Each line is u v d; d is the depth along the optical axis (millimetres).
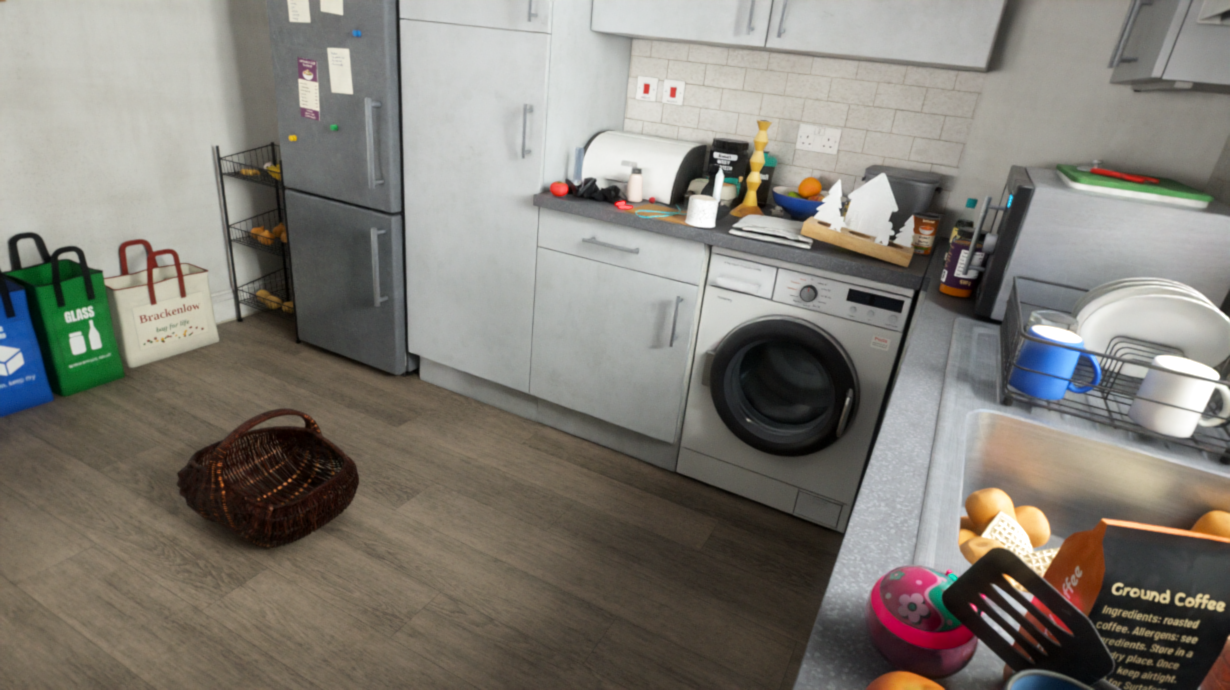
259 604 1699
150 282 2702
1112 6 1883
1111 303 1084
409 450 2395
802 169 2390
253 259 3295
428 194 2473
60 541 1827
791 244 1894
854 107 2251
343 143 2533
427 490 2195
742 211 2217
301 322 2982
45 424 2315
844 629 592
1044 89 2011
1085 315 1189
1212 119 1861
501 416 2680
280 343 3080
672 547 2060
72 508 1949
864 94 2226
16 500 1956
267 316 3344
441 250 2529
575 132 2348
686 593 1887
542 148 2198
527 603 1793
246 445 2322
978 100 2086
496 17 2122
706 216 1986
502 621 1728
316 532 1960
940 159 2184
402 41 2314
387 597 1763
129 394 2547
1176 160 1923
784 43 1993
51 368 2454
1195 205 1277
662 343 2215
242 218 3187
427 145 2405
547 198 2197
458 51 2224
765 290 2039
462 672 1577
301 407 2587
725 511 2256
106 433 2303
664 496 2298
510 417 2680
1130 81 1675
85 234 2629
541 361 2475
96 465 2140
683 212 2168
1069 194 1299
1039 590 472
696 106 2493
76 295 2433
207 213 3032
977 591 503
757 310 2075
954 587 515
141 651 1542
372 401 2684
